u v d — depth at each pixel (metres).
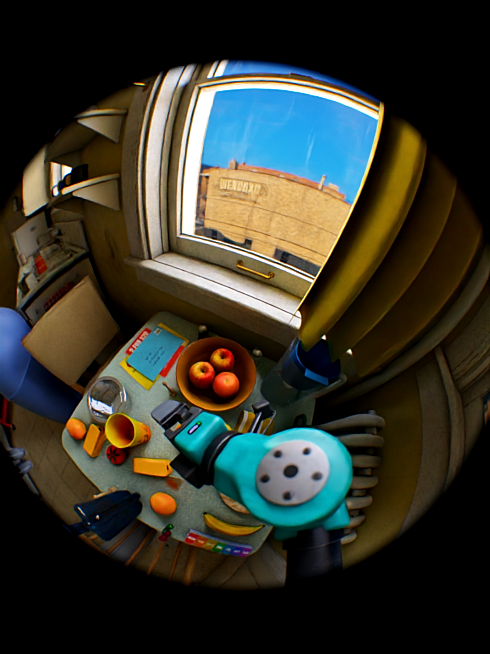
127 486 0.202
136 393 0.391
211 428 0.131
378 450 0.272
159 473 0.235
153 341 0.510
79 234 0.520
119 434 0.255
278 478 0.068
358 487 0.166
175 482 0.255
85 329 0.487
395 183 0.071
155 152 0.228
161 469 0.242
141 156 0.212
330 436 0.084
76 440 0.221
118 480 0.203
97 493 0.352
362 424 0.296
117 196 0.323
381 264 0.189
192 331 0.579
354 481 0.184
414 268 0.116
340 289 0.214
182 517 0.183
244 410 0.412
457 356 0.119
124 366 0.431
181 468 0.113
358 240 0.168
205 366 0.416
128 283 0.695
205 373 0.404
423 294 0.143
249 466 0.086
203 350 0.491
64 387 0.511
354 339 0.243
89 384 0.551
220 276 0.491
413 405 0.237
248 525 0.189
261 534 0.164
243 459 0.094
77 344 0.455
